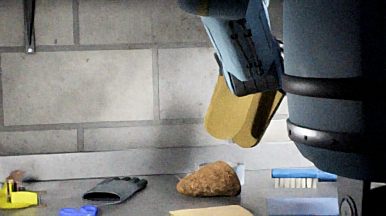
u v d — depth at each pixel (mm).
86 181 1850
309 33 864
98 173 1886
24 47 1869
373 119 817
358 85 815
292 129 924
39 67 1879
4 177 1849
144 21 1908
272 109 1684
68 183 1831
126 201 1629
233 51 1140
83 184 1815
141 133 1938
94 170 1883
